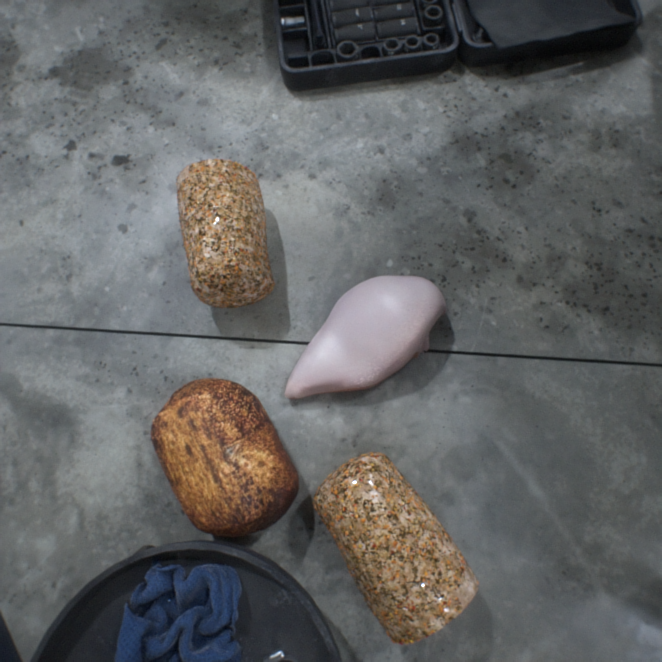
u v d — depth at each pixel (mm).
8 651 235
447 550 563
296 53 891
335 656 521
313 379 690
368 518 550
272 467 616
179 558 586
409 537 547
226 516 568
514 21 872
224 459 590
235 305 739
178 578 549
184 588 541
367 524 549
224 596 551
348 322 705
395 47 881
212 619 541
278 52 871
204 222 671
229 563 583
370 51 896
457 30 885
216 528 571
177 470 586
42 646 535
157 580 553
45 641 536
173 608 562
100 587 572
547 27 854
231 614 542
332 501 573
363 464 585
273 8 899
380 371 684
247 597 571
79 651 562
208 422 605
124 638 514
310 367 695
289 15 941
